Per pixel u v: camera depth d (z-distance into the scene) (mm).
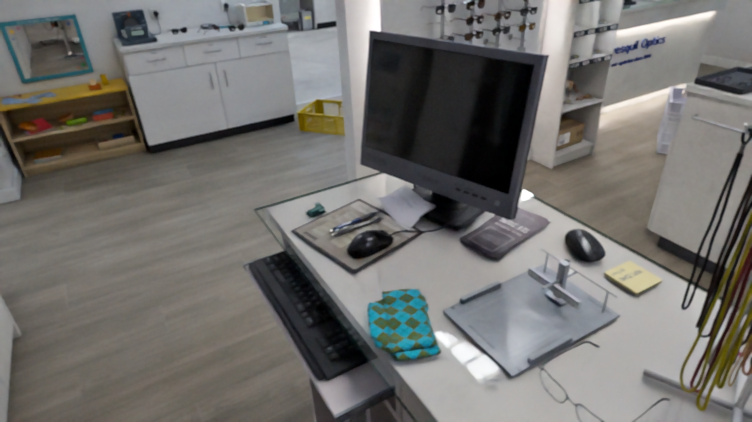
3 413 1841
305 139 4306
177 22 4215
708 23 4699
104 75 3970
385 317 907
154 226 3162
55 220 3274
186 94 4048
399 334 872
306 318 1070
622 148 3906
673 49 4593
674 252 2701
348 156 3064
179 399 2008
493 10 2926
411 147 1186
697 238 2534
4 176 3449
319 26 8525
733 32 5499
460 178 1114
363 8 2607
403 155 1209
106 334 2343
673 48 4586
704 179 2418
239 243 2960
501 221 1182
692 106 2368
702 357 636
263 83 4332
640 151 3847
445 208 1224
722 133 2287
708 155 2369
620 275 994
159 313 2455
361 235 1093
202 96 4119
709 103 2298
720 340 613
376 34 1176
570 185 3421
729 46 5572
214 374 2112
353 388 933
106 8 3921
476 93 1035
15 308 2528
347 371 964
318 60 6654
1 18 3625
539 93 959
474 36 2936
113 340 2307
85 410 1979
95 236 3087
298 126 4581
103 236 3083
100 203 3451
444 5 2574
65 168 3975
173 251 2914
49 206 3442
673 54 4626
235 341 2273
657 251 2738
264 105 4421
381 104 1217
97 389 2067
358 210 1260
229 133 4439
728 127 2212
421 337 861
